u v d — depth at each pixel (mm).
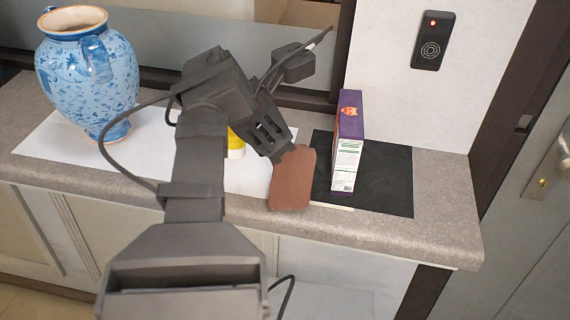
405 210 692
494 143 761
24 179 760
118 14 897
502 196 850
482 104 723
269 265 1176
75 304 1634
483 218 901
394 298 1170
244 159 777
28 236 1405
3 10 957
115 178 737
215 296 243
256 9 894
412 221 677
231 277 278
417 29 662
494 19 627
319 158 782
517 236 914
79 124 741
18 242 1450
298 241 1095
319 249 1098
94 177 738
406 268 1069
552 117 713
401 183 738
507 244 937
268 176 746
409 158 786
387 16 659
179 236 279
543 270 967
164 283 278
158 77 935
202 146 360
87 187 733
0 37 1012
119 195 727
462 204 706
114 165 334
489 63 673
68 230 1295
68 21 712
